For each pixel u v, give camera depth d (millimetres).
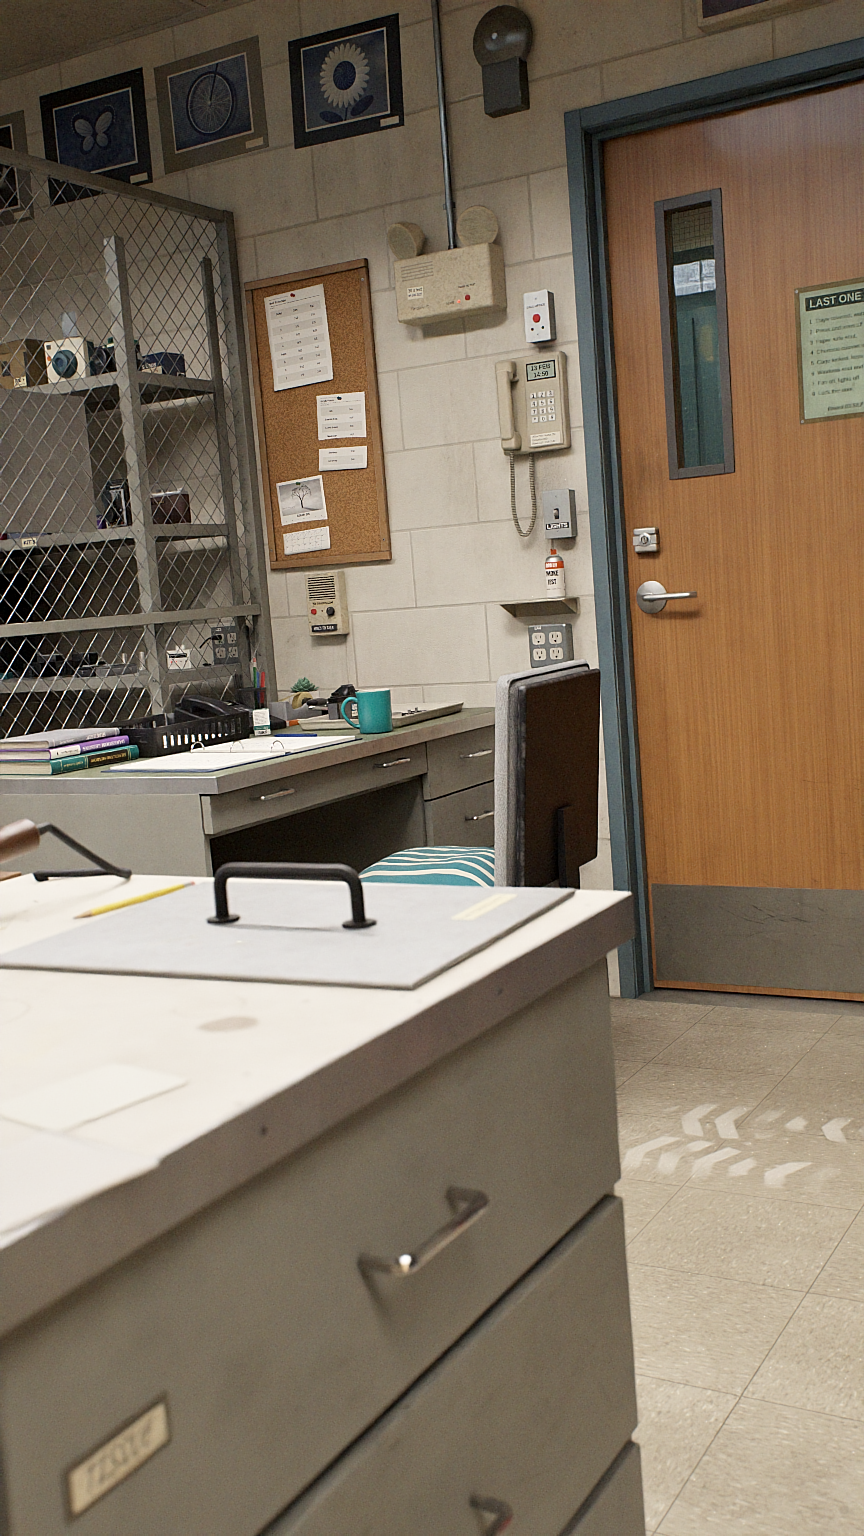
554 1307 1175
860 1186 2597
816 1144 2796
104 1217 714
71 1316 719
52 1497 708
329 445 4035
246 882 1425
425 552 3952
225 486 4125
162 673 3890
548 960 1132
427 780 3545
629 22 3497
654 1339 2137
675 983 3861
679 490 3672
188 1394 793
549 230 3661
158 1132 782
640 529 3707
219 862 3871
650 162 3595
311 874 1210
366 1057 913
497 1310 1109
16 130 4413
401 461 3949
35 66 4322
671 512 3689
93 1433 732
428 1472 1006
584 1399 1221
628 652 3762
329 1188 908
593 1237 1240
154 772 2976
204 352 4204
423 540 3950
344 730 3568
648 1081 3207
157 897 1417
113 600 4491
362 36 3830
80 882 1530
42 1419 703
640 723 3807
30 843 1387
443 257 3714
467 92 3715
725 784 3720
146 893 1407
